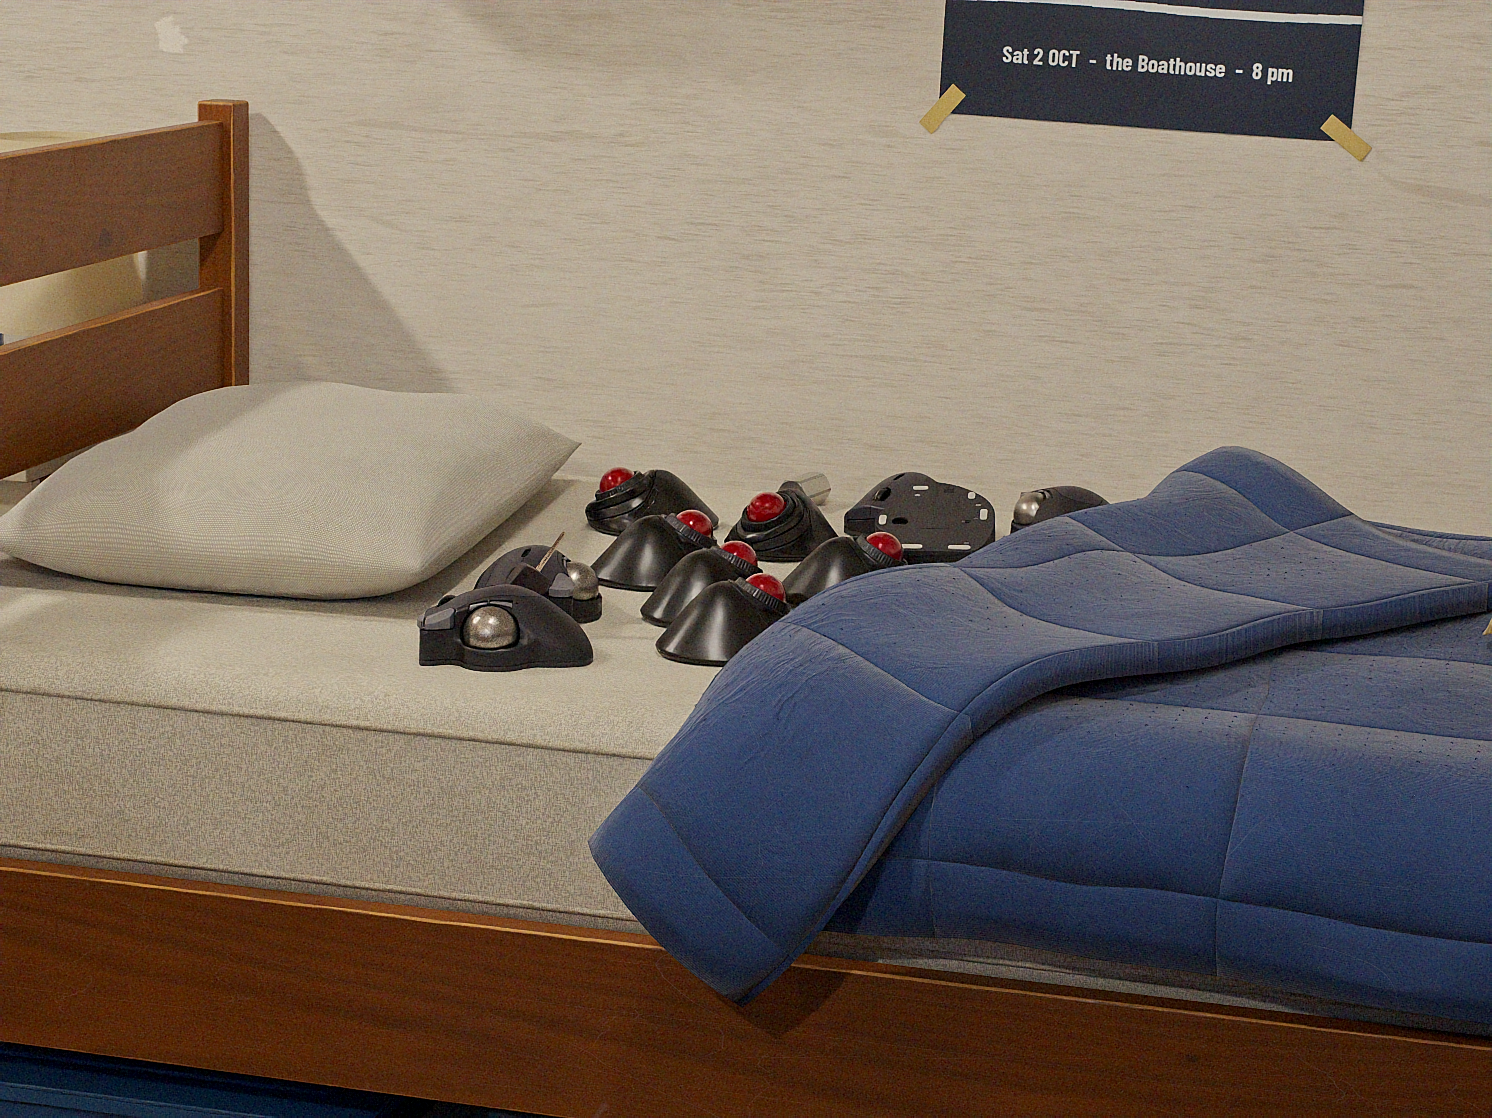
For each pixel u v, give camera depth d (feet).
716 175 10.009
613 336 10.219
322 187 10.356
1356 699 7.366
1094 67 9.621
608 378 10.256
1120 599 7.923
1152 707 7.198
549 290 10.239
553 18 10.026
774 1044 7.139
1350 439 9.691
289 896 7.413
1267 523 8.799
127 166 9.482
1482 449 9.596
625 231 10.128
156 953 7.493
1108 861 6.733
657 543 8.544
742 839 6.713
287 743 7.383
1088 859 6.742
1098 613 7.767
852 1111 7.128
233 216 10.272
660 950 7.158
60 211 9.048
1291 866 6.646
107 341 9.452
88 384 9.345
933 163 9.823
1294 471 9.077
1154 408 9.824
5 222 8.707
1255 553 8.588
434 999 7.333
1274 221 9.598
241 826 7.464
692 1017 7.176
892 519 8.772
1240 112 9.542
